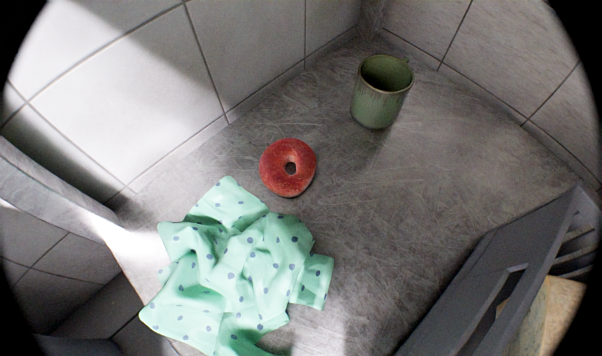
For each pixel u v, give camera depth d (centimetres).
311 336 31.3
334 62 51.8
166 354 47.0
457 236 36.3
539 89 40.5
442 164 41.4
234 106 47.1
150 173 42.8
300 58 51.5
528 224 25.7
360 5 53.3
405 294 33.2
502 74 44.2
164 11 27.7
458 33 45.5
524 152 42.3
